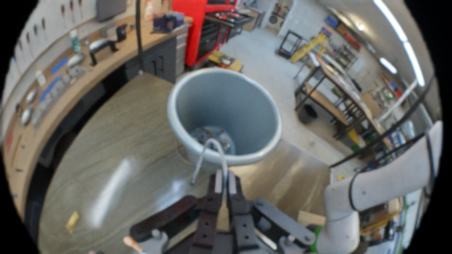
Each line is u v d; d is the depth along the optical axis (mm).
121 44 630
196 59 1851
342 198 255
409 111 147
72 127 795
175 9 1217
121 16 756
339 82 1471
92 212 263
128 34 721
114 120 478
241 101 446
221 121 552
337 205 269
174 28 740
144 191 381
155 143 484
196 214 94
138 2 331
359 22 1681
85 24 461
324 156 1799
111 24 707
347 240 188
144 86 617
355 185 224
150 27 836
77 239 159
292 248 57
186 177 449
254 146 389
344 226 224
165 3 1123
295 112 2155
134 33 740
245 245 56
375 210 366
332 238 239
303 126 2020
